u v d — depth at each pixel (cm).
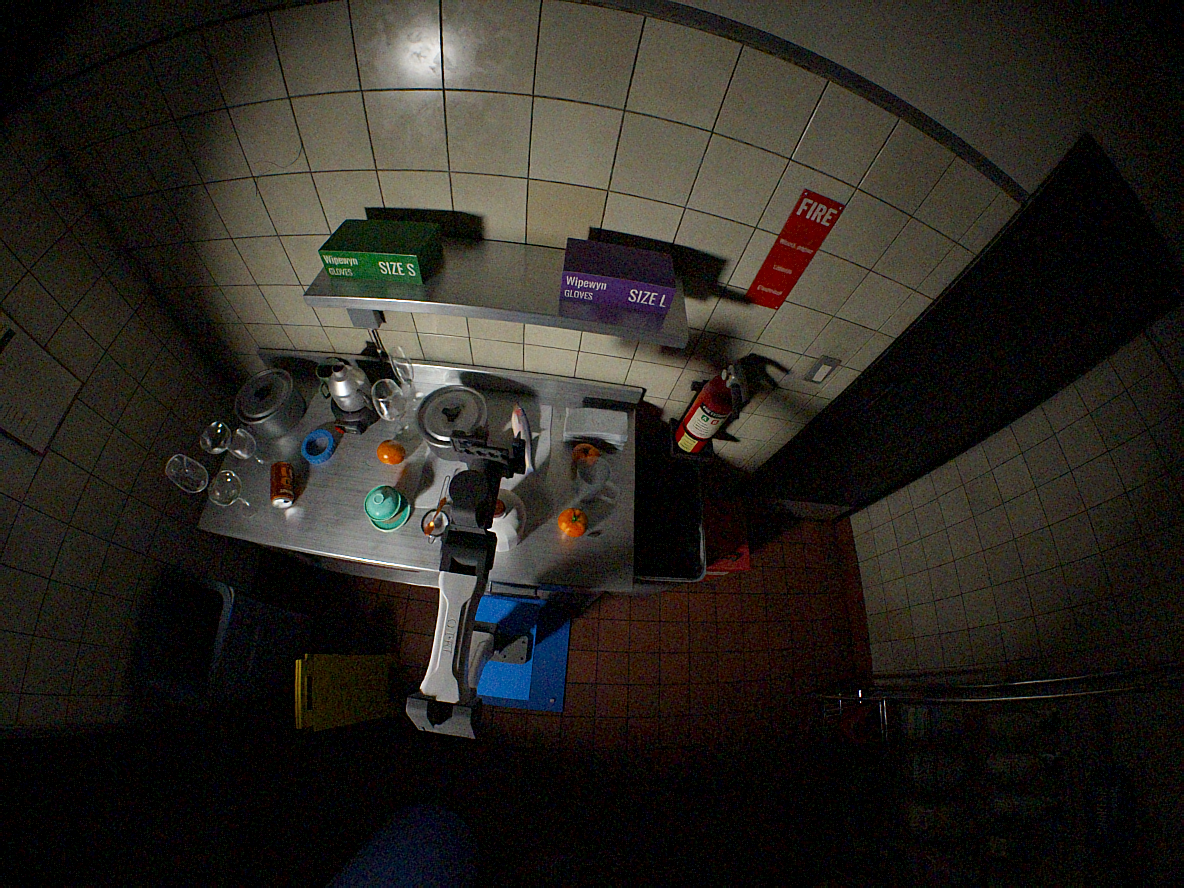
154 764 93.7
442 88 46.0
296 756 119.6
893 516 178.9
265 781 110.1
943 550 145.1
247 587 130.8
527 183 63.2
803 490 186.5
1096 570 77.4
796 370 107.1
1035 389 100.6
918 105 41.5
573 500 107.2
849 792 134.7
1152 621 55.6
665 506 179.7
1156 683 39.3
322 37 34.4
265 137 46.5
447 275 66.6
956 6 25.9
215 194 53.4
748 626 187.9
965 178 50.0
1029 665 93.9
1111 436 76.3
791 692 175.4
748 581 199.2
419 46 39.3
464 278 66.9
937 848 88.5
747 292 83.9
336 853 104.7
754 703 170.2
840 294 81.2
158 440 82.9
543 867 121.3
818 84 43.0
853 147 51.2
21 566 37.1
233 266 71.0
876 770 139.5
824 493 189.2
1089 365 82.7
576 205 67.3
